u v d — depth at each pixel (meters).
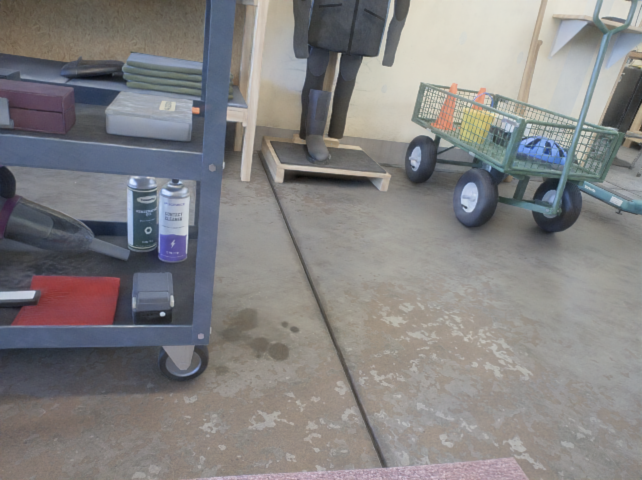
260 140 2.638
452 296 1.478
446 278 1.586
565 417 1.053
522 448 0.948
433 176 2.781
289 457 0.836
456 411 1.012
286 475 0.797
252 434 0.868
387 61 2.242
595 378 1.207
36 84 0.824
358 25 2.161
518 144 1.789
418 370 1.117
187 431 0.850
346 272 1.505
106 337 0.820
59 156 0.668
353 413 0.957
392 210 2.116
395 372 1.096
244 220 1.742
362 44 2.207
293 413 0.930
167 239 1.084
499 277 1.663
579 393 1.140
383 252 1.691
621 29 1.685
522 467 0.903
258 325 1.173
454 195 2.136
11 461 0.743
